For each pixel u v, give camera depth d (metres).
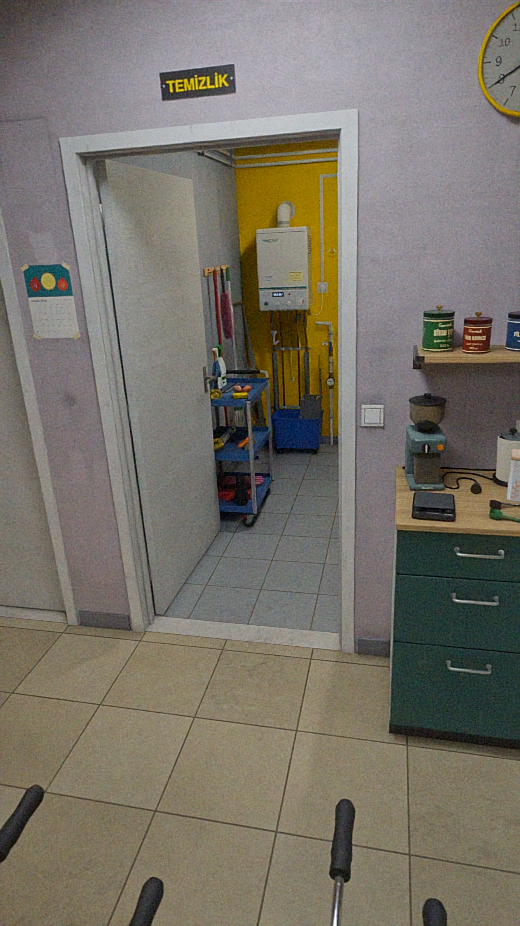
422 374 2.095
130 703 2.354
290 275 4.505
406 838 1.773
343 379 2.151
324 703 2.304
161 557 2.845
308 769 2.020
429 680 1.972
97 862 1.749
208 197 3.950
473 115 1.789
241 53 1.863
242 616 2.866
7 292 2.316
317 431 4.856
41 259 2.250
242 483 3.722
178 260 2.897
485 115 1.783
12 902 1.653
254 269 4.830
